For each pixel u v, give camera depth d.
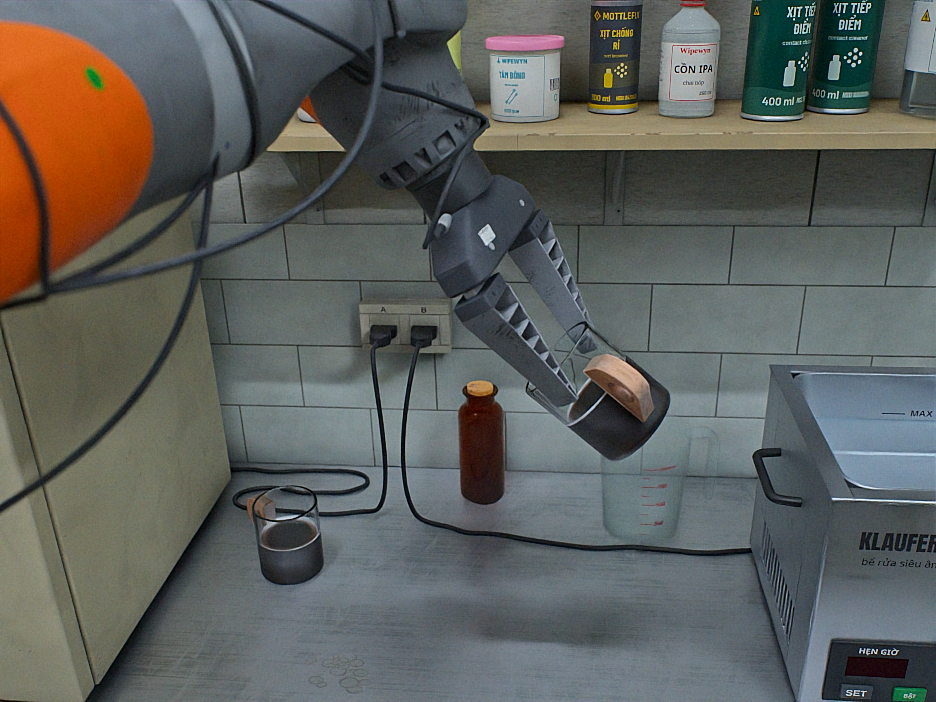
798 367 1.043
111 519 0.966
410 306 1.227
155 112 0.427
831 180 1.134
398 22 0.569
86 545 0.917
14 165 0.333
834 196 1.142
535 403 1.302
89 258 0.912
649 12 1.074
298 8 0.519
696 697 0.939
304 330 1.291
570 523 1.227
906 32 1.055
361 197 1.204
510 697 0.945
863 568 0.827
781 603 0.984
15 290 0.357
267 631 1.047
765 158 1.131
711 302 1.212
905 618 0.845
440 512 1.259
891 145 0.900
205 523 1.248
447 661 0.995
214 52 0.472
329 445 1.367
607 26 0.986
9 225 0.335
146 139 0.420
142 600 1.042
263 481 1.344
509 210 0.724
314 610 1.078
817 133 0.902
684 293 1.211
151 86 0.425
